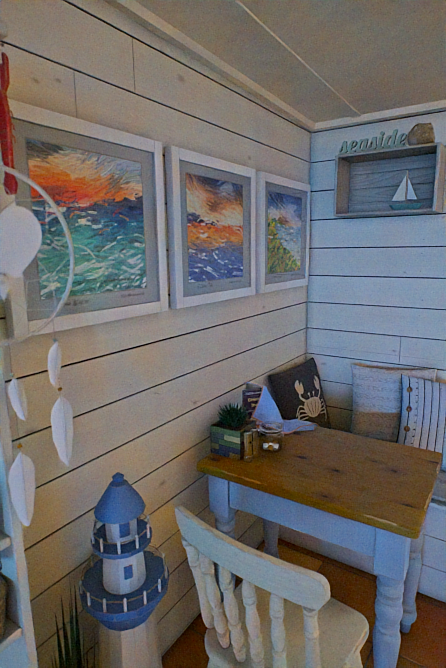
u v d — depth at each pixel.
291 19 1.303
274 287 2.080
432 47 1.471
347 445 1.710
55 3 1.050
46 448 1.149
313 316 2.503
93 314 1.196
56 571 1.214
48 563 1.189
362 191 2.225
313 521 1.413
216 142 1.640
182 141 1.480
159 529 1.577
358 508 1.296
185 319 1.587
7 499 0.831
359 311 2.352
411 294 2.193
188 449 1.688
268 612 1.309
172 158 1.399
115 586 1.173
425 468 1.524
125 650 1.184
